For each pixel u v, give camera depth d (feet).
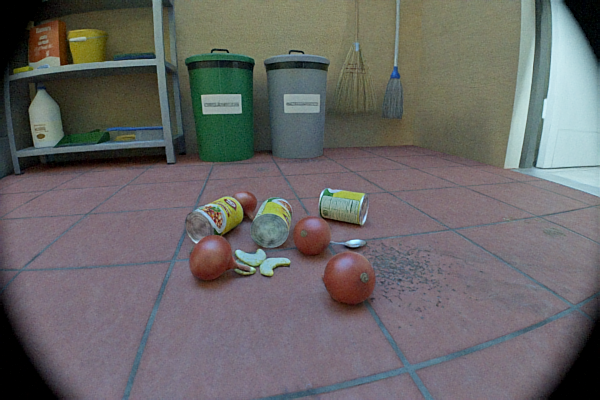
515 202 2.638
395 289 1.400
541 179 3.519
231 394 0.859
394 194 2.910
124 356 0.975
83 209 2.488
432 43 5.498
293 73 4.421
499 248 1.768
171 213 2.411
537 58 3.649
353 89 5.619
